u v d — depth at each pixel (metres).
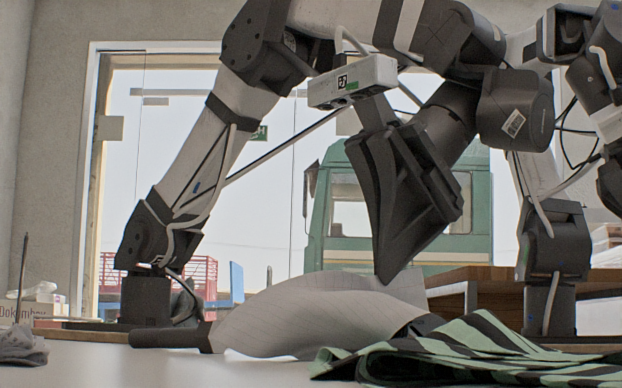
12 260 4.948
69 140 5.053
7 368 0.359
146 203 0.998
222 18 5.139
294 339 0.642
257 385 0.350
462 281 1.978
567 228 0.975
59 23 5.181
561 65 0.994
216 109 0.954
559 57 0.895
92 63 5.143
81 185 5.021
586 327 3.728
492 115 0.735
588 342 0.939
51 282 4.917
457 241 10.587
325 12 0.878
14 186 5.018
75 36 5.161
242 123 0.947
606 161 0.863
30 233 4.970
